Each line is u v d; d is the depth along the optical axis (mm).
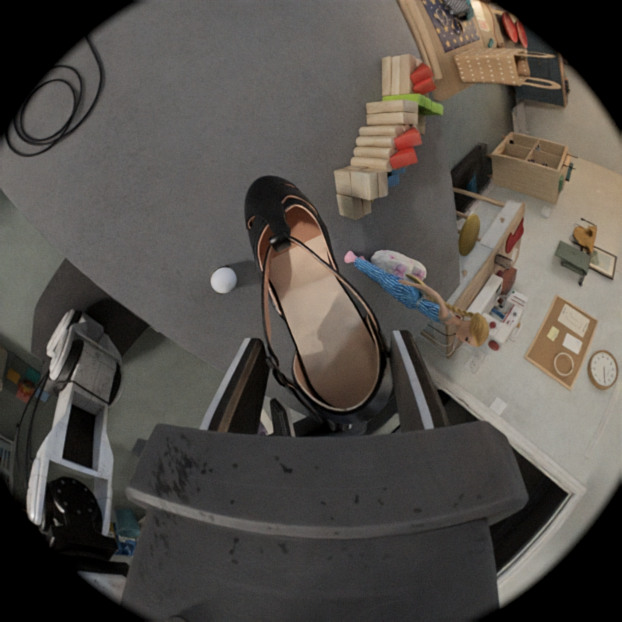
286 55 241
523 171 1705
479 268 1213
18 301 628
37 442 851
